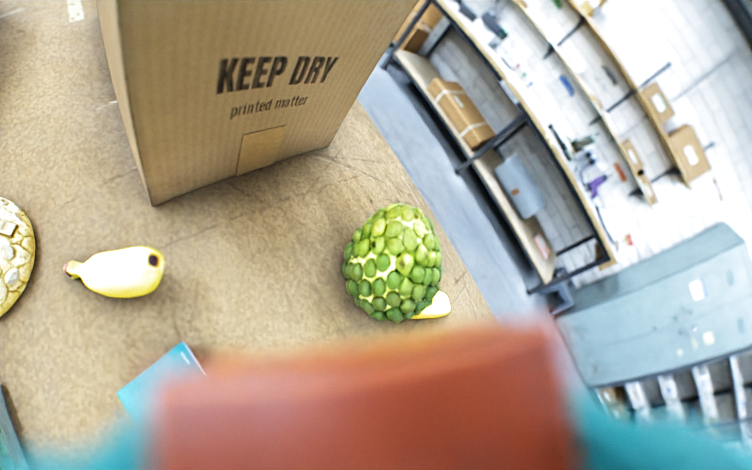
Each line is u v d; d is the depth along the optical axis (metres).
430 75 2.497
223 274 0.217
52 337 0.115
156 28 0.093
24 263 0.109
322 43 0.185
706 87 1.269
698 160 1.361
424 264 0.227
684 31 1.231
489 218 2.410
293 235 0.273
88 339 0.132
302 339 0.236
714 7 1.004
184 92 0.137
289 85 0.203
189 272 0.199
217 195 0.239
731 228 1.313
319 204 0.308
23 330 0.102
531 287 2.404
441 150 2.392
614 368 2.121
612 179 2.050
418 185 1.955
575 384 2.278
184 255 0.201
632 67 1.612
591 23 1.531
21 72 0.133
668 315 1.662
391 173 0.407
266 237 0.255
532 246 2.246
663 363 1.768
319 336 0.247
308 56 0.188
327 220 0.306
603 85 1.824
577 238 2.455
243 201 0.254
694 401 1.919
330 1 0.154
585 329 2.233
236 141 0.215
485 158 2.383
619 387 2.410
